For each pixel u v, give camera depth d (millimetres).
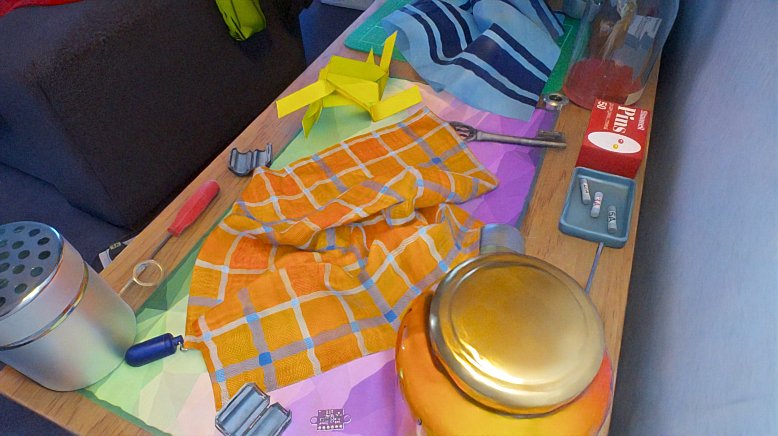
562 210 400
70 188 1276
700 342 252
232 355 324
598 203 407
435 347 176
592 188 428
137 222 1344
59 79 1020
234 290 364
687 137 416
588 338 174
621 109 462
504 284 187
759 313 200
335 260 352
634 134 437
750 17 338
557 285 188
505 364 167
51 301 267
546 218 410
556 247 389
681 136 440
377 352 331
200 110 1400
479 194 414
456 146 463
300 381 318
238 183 449
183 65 1296
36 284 260
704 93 404
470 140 470
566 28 621
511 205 419
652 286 383
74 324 285
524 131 486
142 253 397
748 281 218
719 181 299
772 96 256
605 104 468
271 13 1547
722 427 202
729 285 238
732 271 239
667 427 262
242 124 1589
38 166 1379
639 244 481
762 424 173
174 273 381
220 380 319
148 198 1331
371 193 385
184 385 320
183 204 433
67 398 317
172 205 432
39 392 320
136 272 374
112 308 316
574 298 184
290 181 444
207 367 319
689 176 372
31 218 1399
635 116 454
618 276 369
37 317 263
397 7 674
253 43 1514
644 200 525
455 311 180
